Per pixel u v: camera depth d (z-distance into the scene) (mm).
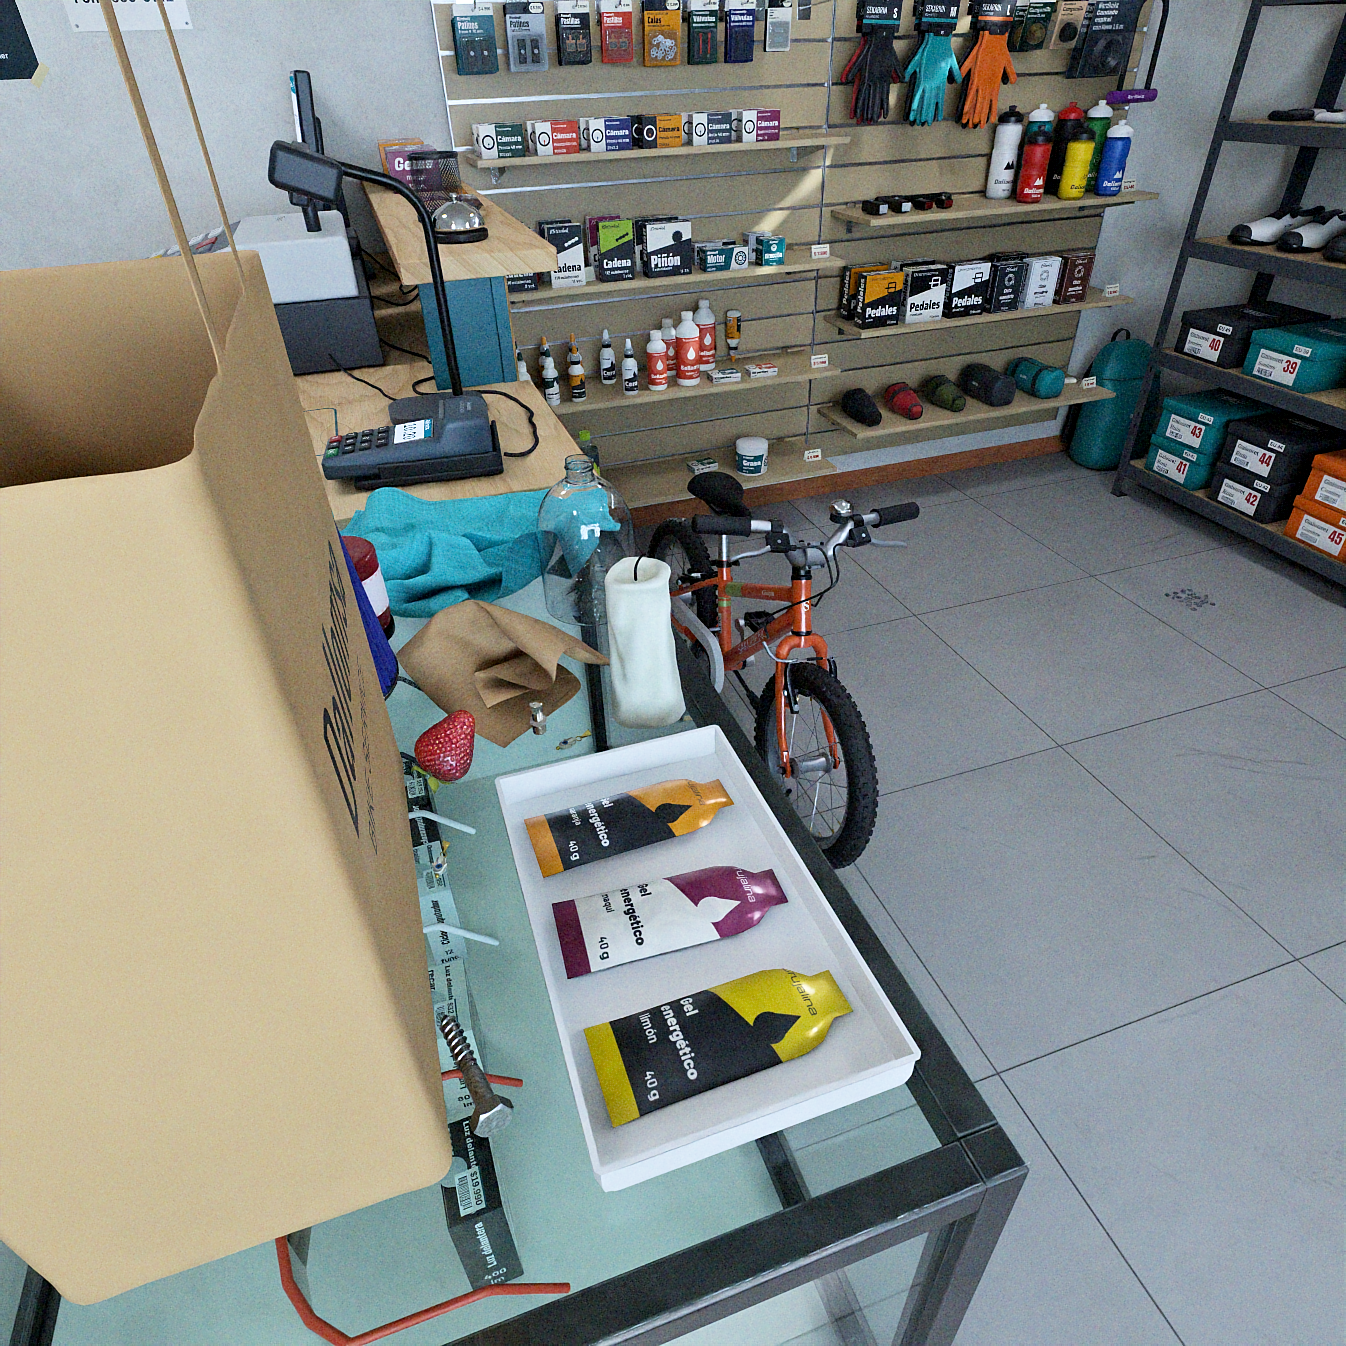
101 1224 309
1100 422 3101
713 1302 335
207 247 1284
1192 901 1597
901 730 2027
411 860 497
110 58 1906
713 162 2402
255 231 1344
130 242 2095
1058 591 2520
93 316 398
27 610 187
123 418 424
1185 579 2553
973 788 1860
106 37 1886
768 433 2920
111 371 412
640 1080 385
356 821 316
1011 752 1951
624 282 2294
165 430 433
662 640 578
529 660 656
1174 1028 1393
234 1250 343
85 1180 293
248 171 2093
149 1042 268
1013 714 2062
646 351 2443
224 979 264
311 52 2010
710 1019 406
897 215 2441
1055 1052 1367
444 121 2166
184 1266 337
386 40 2042
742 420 2862
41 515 178
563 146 2105
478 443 974
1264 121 2348
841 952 438
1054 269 2683
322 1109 314
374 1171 347
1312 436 2476
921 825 1776
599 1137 376
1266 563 2615
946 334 2933
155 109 1976
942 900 1618
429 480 978
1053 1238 1153
